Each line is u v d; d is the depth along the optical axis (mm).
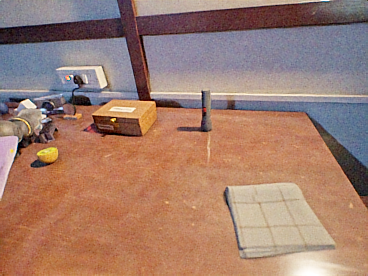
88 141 680
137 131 675
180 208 422
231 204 410
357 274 299
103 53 832
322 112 760
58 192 489
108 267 334
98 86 869
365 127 755
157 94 866
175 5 671
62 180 524
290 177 473
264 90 764
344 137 796
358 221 369
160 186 480
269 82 743
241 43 690
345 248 331
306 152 546
